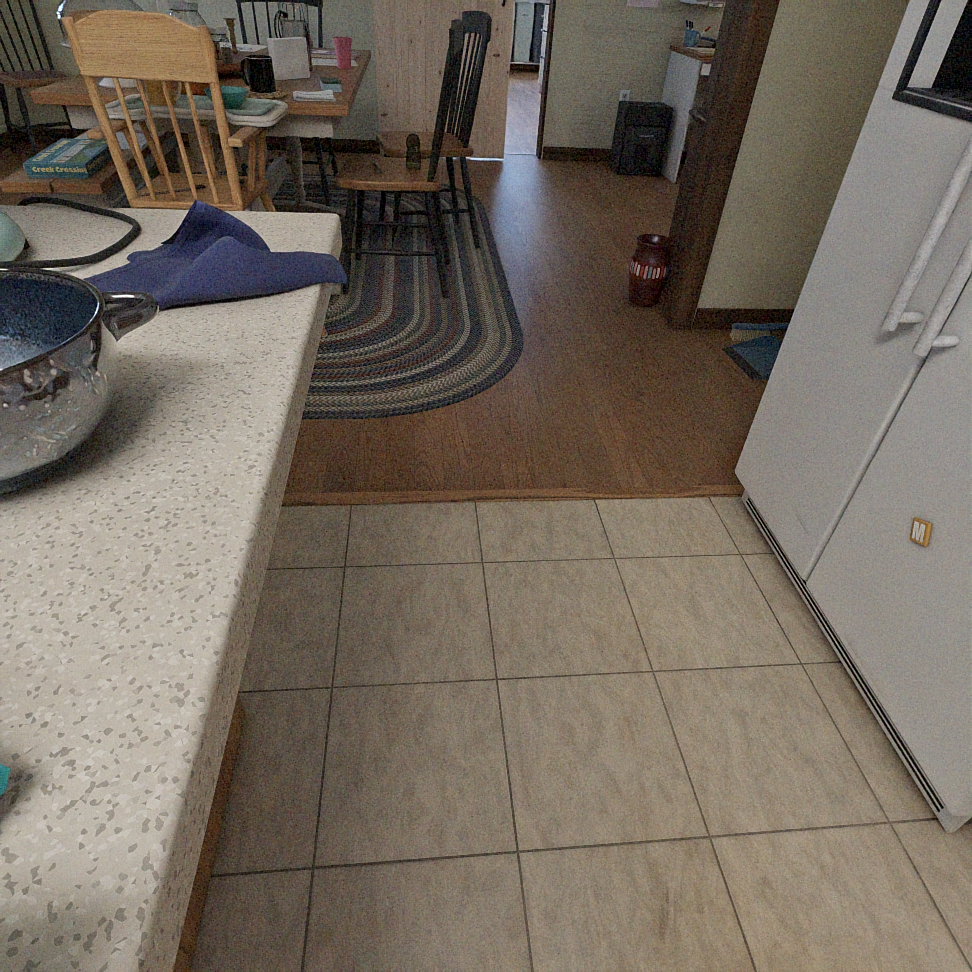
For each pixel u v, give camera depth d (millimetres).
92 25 1488
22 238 543
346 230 2607
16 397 275
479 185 4230
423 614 1434
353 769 1153
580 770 1173
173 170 3231
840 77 2142
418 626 1408
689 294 2562
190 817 219
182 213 667
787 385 1468
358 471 1820
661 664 1363
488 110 4588
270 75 2071
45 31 4147
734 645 1412
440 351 2404
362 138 4701
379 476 1807
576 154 4888
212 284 489
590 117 4752
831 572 1323
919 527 1078
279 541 1588
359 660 1332
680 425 2093
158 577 283
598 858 1058
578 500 1770
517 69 9077
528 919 985
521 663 1347
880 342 1171
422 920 977
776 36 2051
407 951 946
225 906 978
